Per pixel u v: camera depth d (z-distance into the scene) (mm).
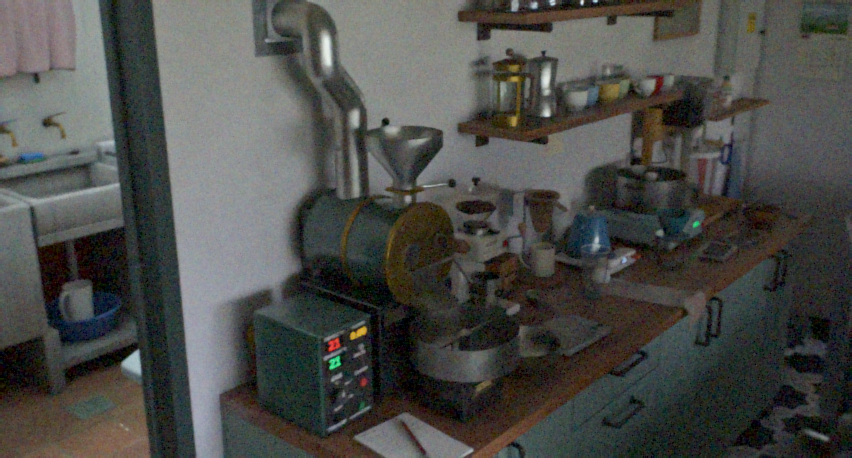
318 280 2034
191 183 1829
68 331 4013
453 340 1861
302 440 1819
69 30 3002
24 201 3672
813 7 4079
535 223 2649
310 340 1756
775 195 4405
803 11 4113
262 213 1994
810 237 4339
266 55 1918
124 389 3907
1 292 3578
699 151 3434
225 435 2017
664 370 2589
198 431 1970
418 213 1885
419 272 1909
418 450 1747
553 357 2044
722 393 3049
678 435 2782
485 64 2559
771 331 3375
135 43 1672
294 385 1828
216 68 1825
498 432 1824
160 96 1730
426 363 1816
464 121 2530
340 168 1979
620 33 3165
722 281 2693
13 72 2868
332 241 1952
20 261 3618
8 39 2836
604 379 2275
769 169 4395
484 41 2534
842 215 4213
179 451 1933
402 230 1852
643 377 2476
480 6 2489
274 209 2020
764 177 4421
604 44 3089
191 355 1914
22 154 4122
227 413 1990
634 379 2428
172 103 1759
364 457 1735
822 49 4096
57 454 3390
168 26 1720
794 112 4251
